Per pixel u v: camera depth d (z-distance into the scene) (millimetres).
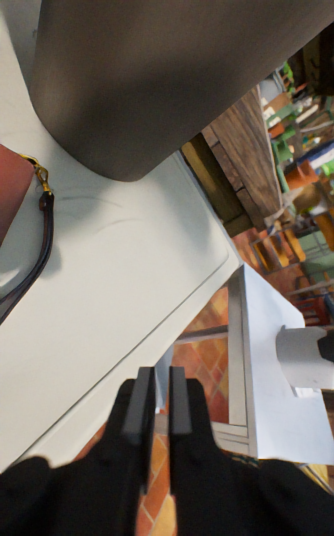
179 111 203
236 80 190
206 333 997
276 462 52
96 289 213
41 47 193
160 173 378
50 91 207
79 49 169
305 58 1068
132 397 76
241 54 167
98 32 157
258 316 524
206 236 410
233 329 500
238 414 396
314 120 2582
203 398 80
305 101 1582
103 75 176
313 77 1253
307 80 1273
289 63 1106
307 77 1280
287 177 912
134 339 222
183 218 376
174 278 301
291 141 1714
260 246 3132
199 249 375
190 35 150
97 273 221
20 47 260
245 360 439
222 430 399
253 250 3004
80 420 163
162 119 208
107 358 196
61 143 242
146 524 926
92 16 152
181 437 61
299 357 492
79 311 194
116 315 218
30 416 145
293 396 499
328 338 474
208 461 52
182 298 297
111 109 197
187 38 151
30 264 179
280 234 4573
